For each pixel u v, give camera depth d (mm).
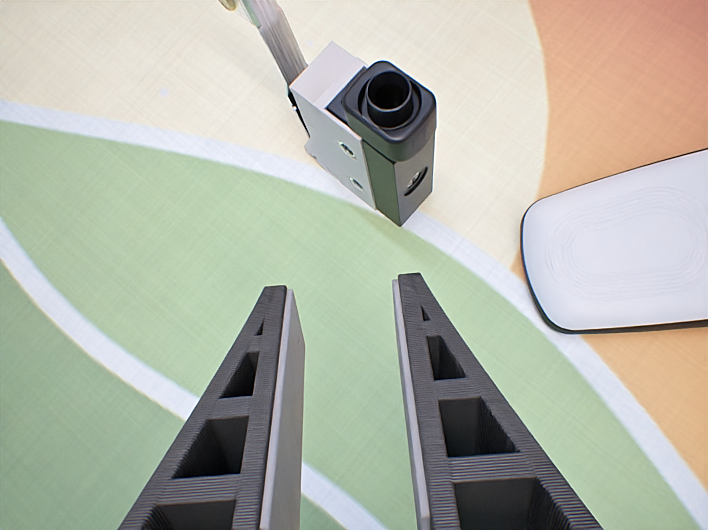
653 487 172
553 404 180
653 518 170
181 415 190
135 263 203
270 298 99
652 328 170
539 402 180
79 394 195
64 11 229
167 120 214
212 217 204
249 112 211
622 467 174
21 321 203
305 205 202
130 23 224
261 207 203
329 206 201
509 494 70
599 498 173
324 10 217
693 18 202
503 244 192
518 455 69
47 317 202
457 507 71
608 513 172
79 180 212
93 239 207
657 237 169
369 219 198
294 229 200
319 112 151
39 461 192
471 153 200
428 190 189
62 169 214
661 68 199
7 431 195
